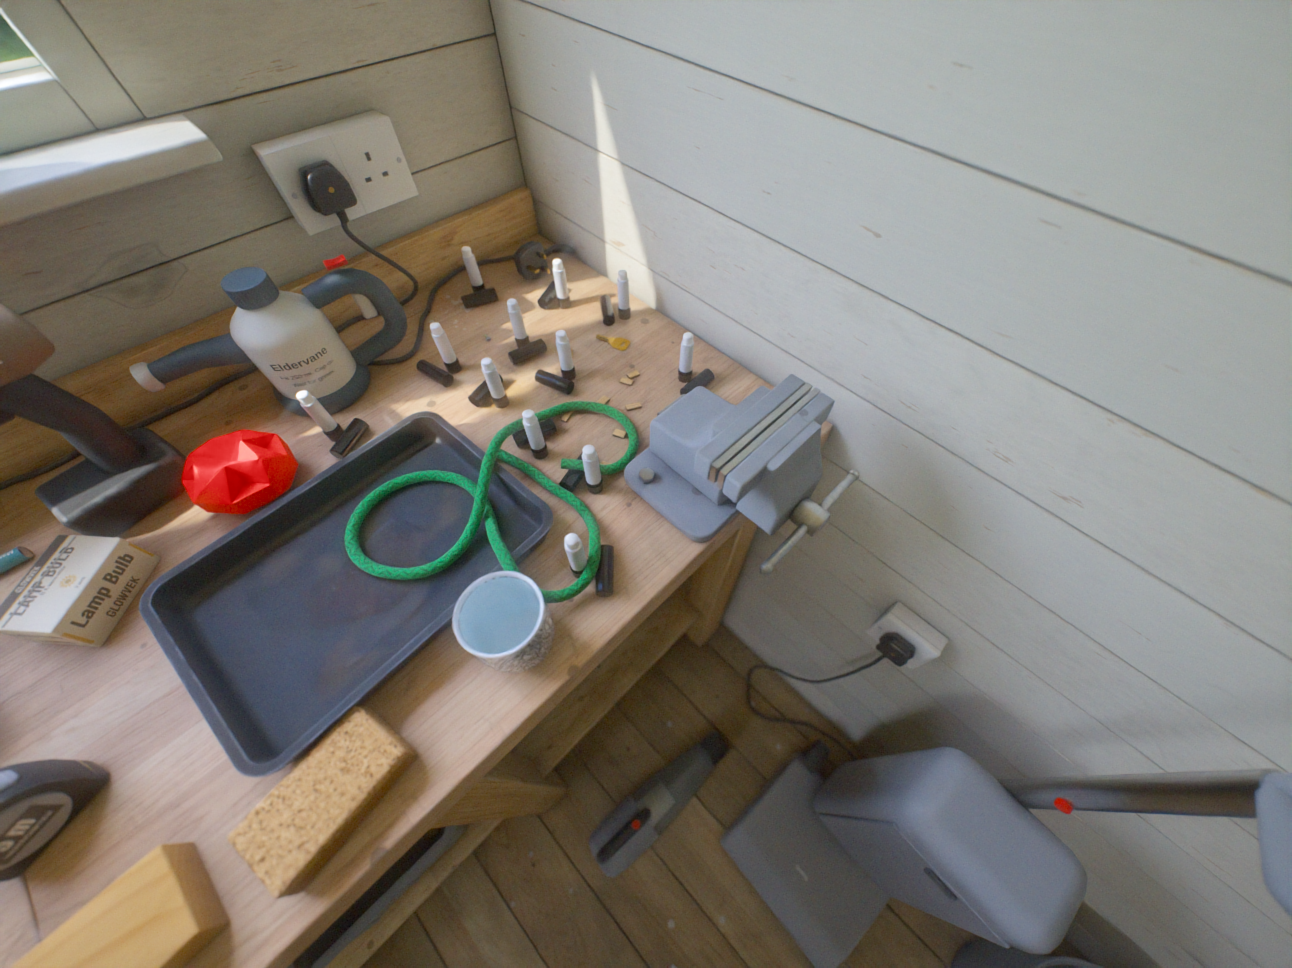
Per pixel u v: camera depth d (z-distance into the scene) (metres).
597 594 0.465
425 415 0.551
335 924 0.786
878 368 0.516
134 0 0.417
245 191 0.541
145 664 0.431
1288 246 0.276
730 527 0.531
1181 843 0.618
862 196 0.423
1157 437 0.377
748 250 0.544
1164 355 0.344
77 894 0.346
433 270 0.729
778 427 0.435
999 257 0.379
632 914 1.030
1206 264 0.303
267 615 0.454
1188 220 0.297
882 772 0.749
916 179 0.387
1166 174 0.293
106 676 0.425
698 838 1.104
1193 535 0.399
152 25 0.431
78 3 0.399
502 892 1.045
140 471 0.488
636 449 0.564
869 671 0.932
